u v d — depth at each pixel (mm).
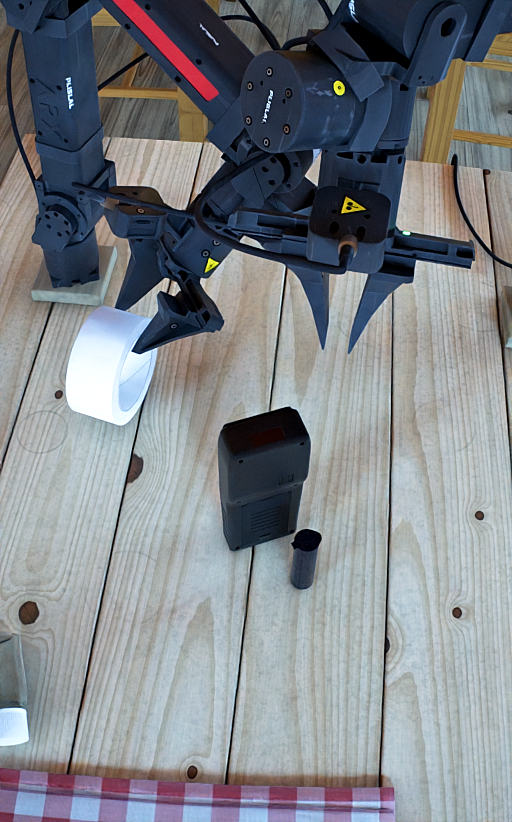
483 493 867
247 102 547
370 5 521
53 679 742
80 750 705
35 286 993
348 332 987
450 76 1960
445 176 1159
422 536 837
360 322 648
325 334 660
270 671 754
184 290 833
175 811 670
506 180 1159
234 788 686
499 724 727
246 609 801
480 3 525
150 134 2410
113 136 2403
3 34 2745
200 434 900
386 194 589
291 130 521
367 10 525
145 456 882
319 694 742
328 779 697
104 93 2222
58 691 735
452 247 615
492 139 2206
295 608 790
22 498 849
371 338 983
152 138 2399
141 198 783
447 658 764
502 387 947
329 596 798
